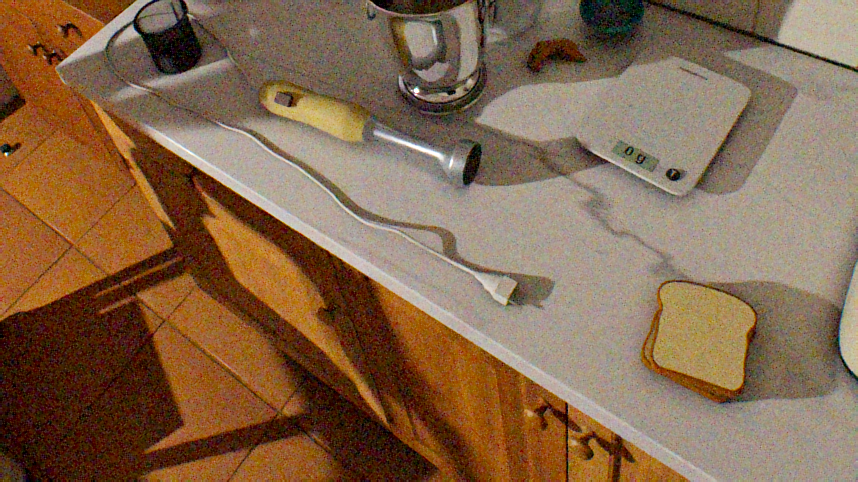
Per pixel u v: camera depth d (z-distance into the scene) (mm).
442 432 1454
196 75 1388
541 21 1355
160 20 1509
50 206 2387
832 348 914
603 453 1047
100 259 2227
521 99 1241
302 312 1542
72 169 2477
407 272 1062
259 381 1913
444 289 1037
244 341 1991
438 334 1157
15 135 2618
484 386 1172
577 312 989
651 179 1085
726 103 1155
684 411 890
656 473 985
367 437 1786
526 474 1325
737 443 860
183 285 2129
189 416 1879
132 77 1409
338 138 1241
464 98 1241
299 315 1569
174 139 1291
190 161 1293
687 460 856
